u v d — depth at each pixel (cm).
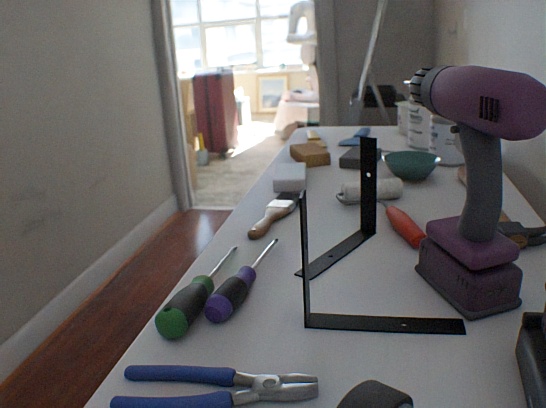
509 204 72.8
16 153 153.4
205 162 385.0
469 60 139.9
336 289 53.2
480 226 44.8
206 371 39.1
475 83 40.3
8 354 145.2
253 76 607.2
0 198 146.1
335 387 38.0
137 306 188.3
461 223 46.7
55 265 175.0
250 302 52.0
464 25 144.2
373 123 246.8
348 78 241.9
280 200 78.7
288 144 121.5
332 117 249.4
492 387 35.6
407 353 41.3
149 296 195.5
